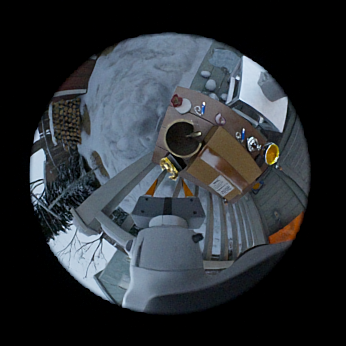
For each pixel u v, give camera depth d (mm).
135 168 426
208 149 233
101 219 177
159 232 70
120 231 180
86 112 896
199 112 273
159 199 148
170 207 122
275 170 465
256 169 193
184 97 253
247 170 211
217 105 228
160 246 55
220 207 488
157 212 119
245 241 277
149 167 520
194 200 145
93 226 169
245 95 179
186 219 110
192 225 119
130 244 91
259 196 648
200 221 114
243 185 242
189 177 464
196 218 109
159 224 92
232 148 202
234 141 188
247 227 394
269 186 528
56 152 1064
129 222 243
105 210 229
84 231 129
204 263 161
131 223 244
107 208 239
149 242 60
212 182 287
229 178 253
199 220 112
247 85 133
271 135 380
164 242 59
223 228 347
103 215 189
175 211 122
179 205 134
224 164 237
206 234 314
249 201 711
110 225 179
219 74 307
